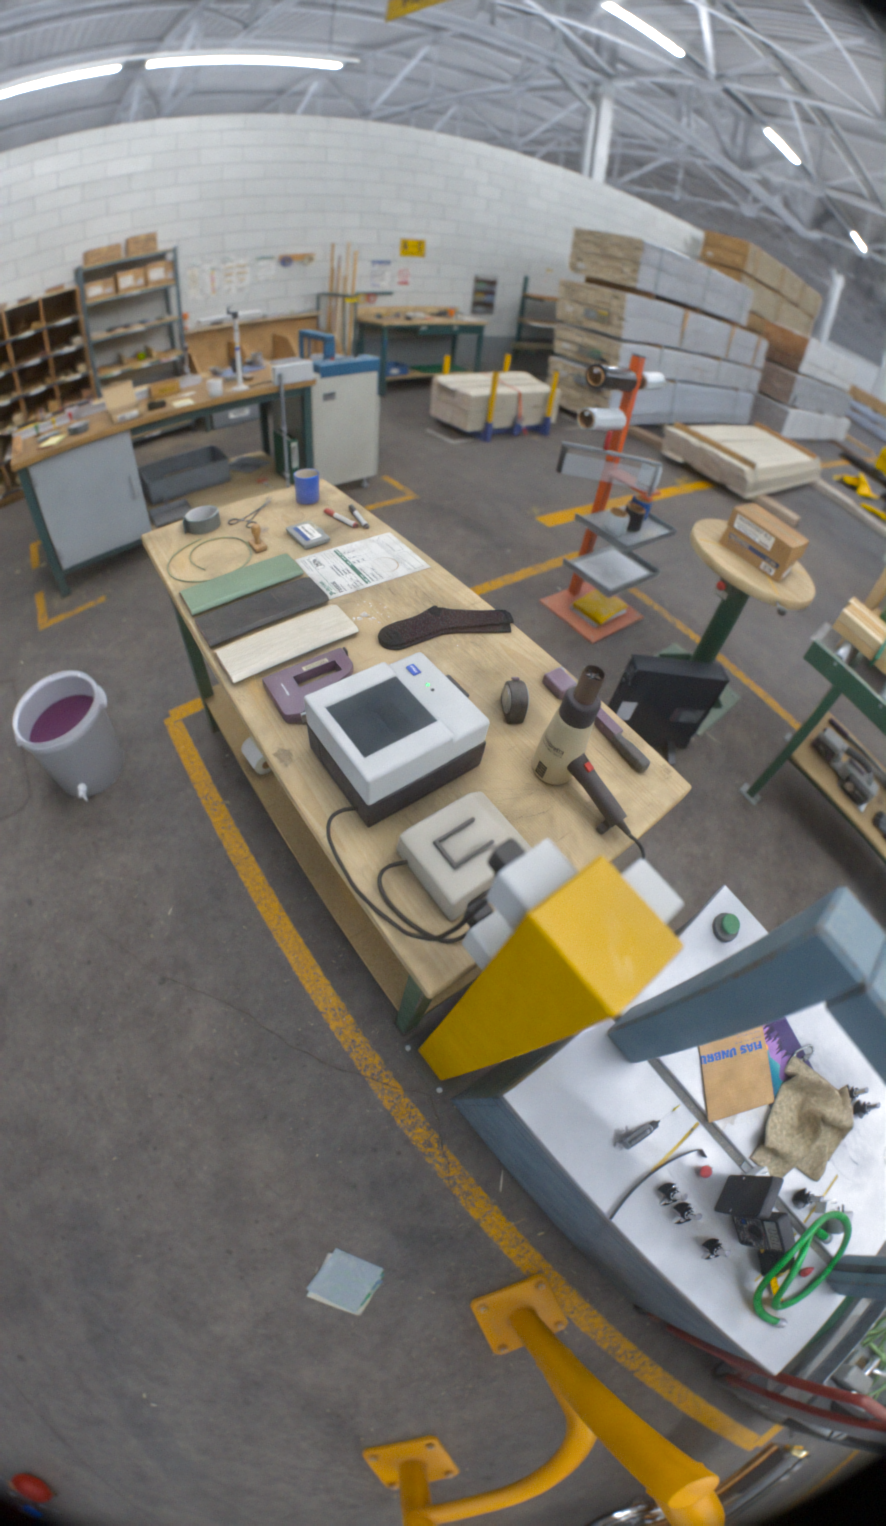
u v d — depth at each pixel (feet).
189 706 7.184
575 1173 1.978
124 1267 2.787
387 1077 4.421
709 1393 1.629
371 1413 1.961
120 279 9.569
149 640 8.033
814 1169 1.749
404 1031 4.540
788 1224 1.336
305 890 5.626
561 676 3.549
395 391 17.616
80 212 7.890
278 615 3.840
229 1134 3.918
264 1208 3.476
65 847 5.658
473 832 2.610
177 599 4.040
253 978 4.958
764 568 5.679
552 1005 1.528
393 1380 2.280
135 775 6.403
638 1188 1.891
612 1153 2.034
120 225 8.948
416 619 3.906
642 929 1.386
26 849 5.568
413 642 3.777
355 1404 2.038
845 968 1.077
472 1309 2.819
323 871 5.100
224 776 6.492
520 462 13.420
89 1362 1.823
